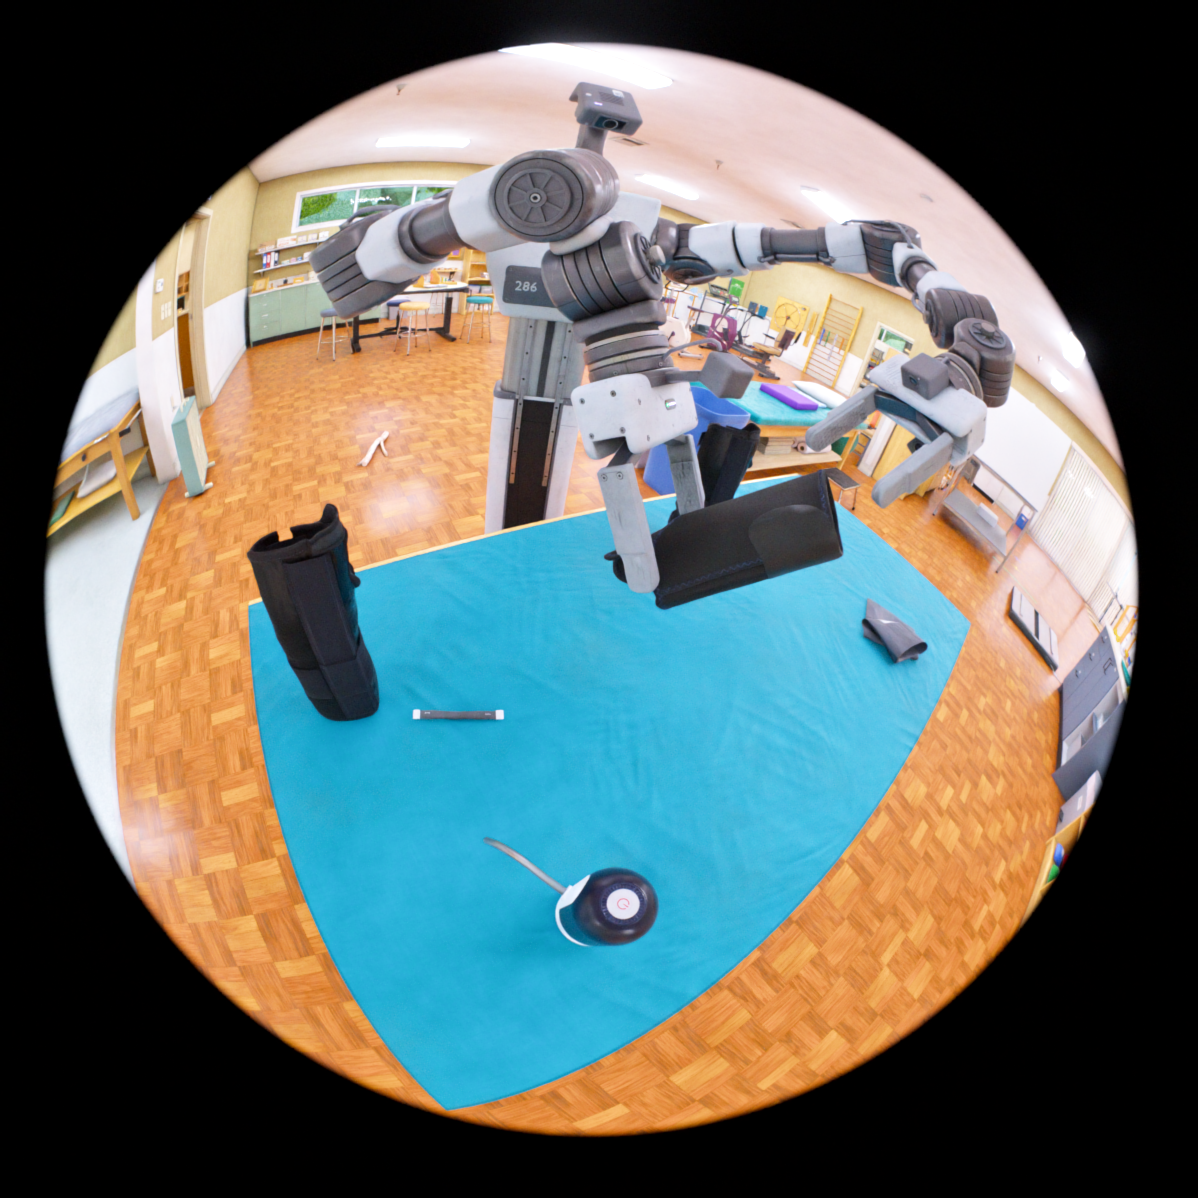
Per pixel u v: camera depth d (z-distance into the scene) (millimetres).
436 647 565
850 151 1443
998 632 2354
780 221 4923
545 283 252
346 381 3274
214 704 1054
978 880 949
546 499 1076
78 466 972
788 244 454
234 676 1156
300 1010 478
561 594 684
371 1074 389
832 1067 464
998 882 911
